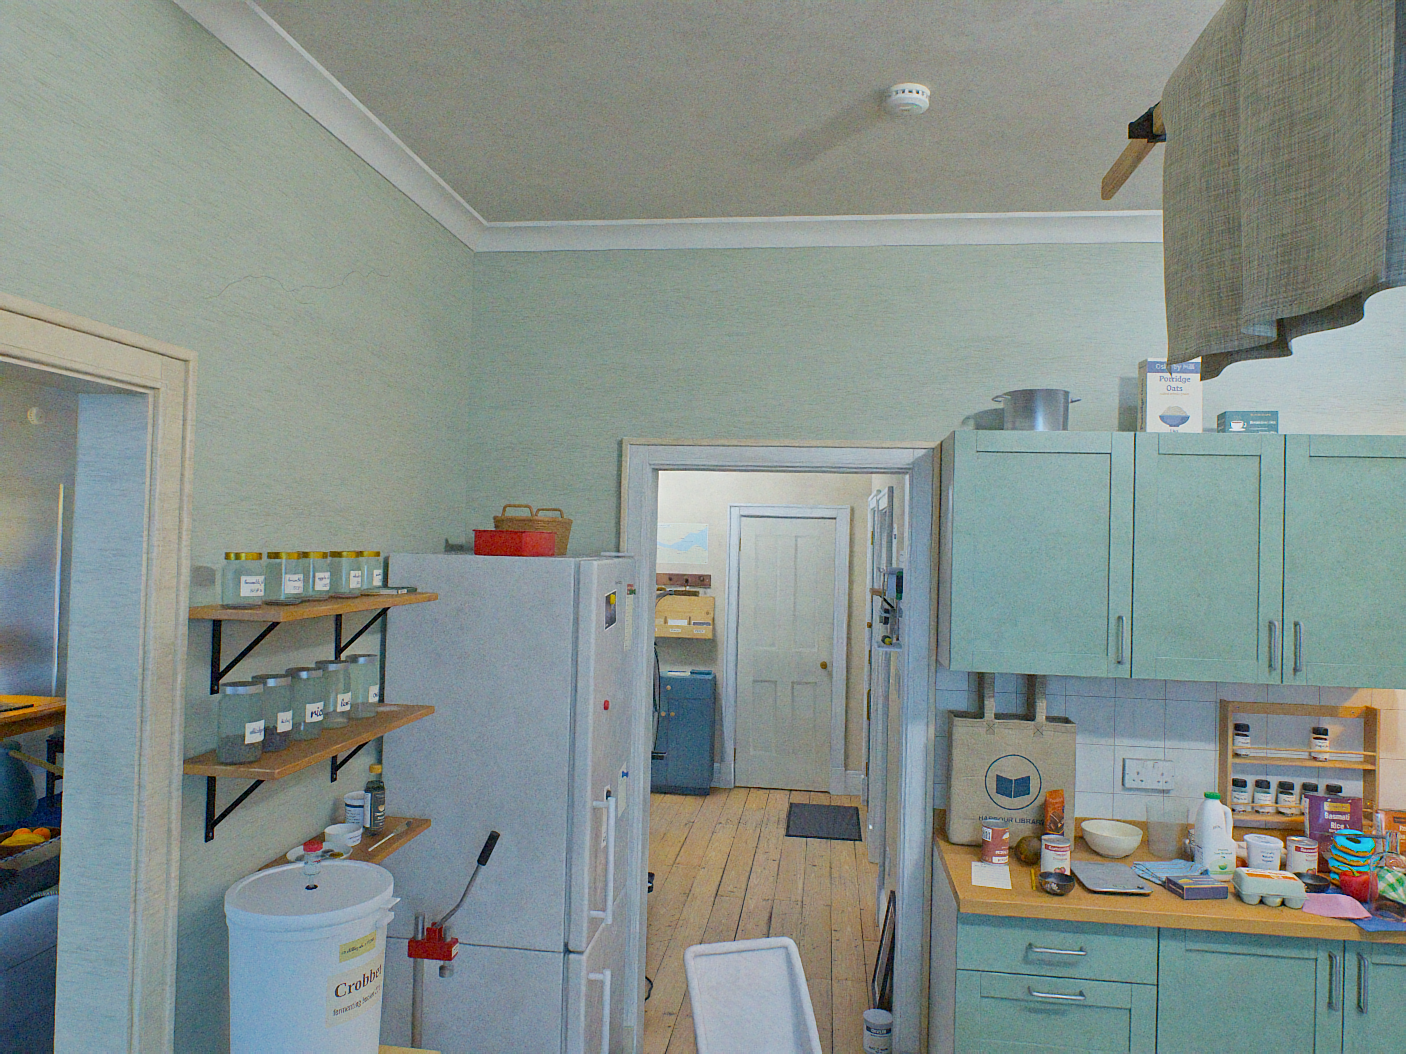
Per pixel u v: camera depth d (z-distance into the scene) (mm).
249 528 2046
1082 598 2686
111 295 1635
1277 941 2345
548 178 2797
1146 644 2652
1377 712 2794
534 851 2572
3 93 1409
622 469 3167
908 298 3083
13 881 2780
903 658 3113
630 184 2827
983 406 3042
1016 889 2484
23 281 1455
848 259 3112
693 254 3182
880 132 2418
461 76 2183
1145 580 2657
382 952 1888
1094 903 2398
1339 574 2597
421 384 2890
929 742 3011
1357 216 675
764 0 1837
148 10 1703
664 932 4346
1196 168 921
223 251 1935
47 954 2625
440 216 2969
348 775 2499
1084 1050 2399
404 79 2206
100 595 1735
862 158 2586
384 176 2603
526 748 2582
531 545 2644
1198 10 1824
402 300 2748
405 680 2633
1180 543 2654
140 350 1684
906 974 3010
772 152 2563
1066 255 3020
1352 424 2894
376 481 2617
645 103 2293
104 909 1718
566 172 2746
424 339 2904
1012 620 2710
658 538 7077
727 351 3158
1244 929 2321
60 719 5529
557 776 2568
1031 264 3034
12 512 5884
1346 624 2591
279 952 1739
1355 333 2899
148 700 1729
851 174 2702
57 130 1511
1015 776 2819
